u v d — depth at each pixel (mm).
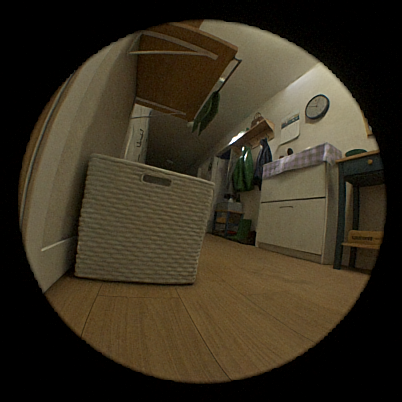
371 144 1060
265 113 2522
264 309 371
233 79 2214
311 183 1339
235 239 2185
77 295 290
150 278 434
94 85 335
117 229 406
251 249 1556
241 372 171
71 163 337
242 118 3095
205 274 598
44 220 241
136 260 425
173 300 363
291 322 314
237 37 1555
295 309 379
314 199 1288
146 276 430
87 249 377
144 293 371
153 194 439
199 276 565
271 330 282
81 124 337
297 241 1363
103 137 530
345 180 1042
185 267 469
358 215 1102
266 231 1736
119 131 753
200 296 407
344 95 1295
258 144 2537
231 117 3122
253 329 283
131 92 768
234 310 354
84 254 377
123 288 374
